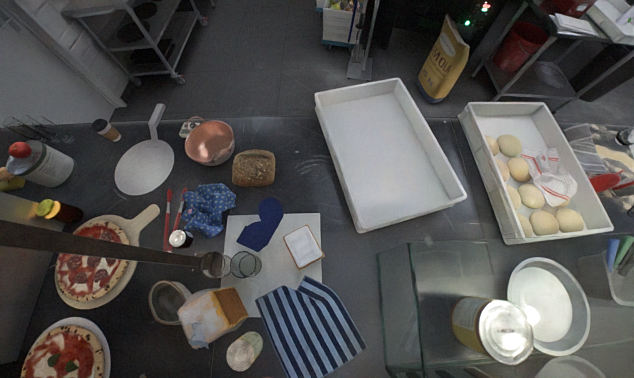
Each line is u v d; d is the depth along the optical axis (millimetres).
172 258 563
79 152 924
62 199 833
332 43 2364
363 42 2594
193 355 630
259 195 840
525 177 816
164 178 869
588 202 759
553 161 837
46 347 612
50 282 704
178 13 2536
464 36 2209
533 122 968
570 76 2423
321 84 2307
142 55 2164
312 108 2176
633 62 1759
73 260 719
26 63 1399
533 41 1890
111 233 760
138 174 876
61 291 665
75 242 317
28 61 1411
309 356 632
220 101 2224
